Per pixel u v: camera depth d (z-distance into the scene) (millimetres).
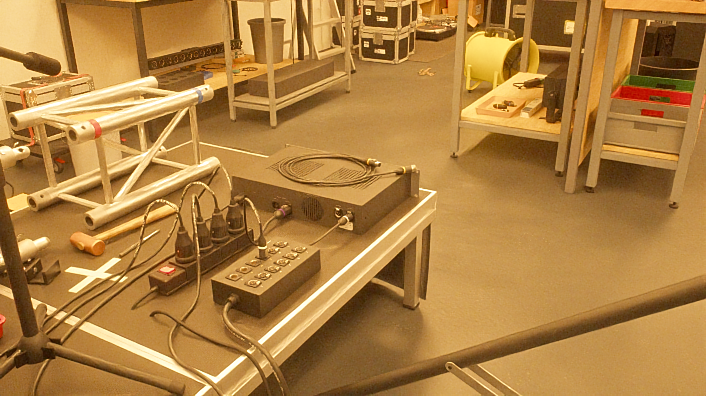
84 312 1337
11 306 1360
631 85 3235
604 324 1051
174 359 1194
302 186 1738
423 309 2046
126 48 4125
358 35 6182
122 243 1623
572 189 2887
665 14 2502
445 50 6049
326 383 1723
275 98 3904
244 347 1224
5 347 1229
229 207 1544
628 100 2970
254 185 1786
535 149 3455
